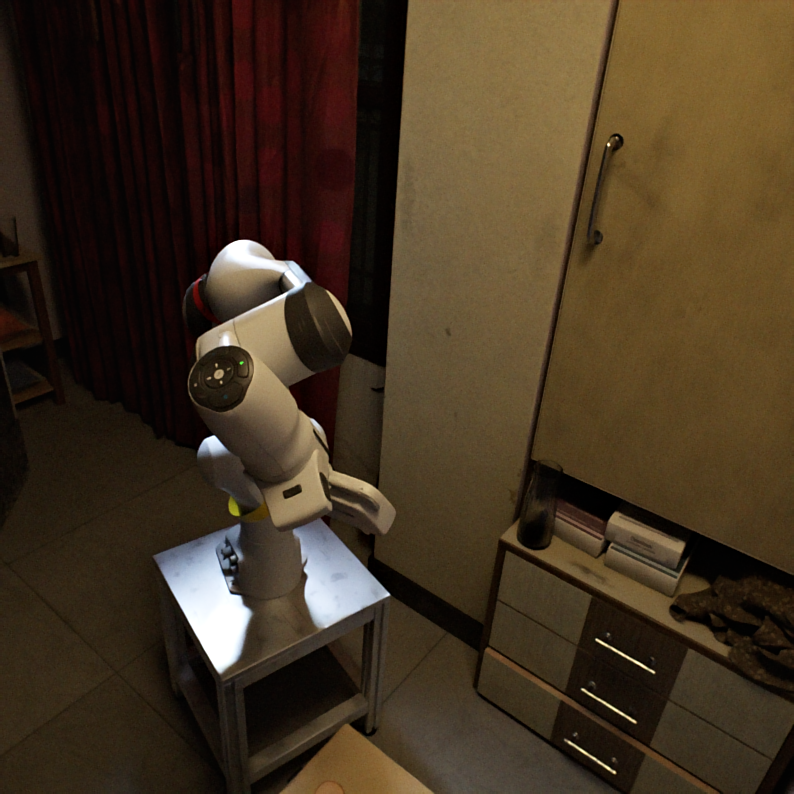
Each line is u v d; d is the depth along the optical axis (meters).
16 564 2.105
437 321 1.602
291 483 0.720
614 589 1.440
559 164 1.283
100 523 2.291
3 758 1.574
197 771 1.574
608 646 1.429
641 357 1.317
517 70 1.270
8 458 2.290
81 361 2.984
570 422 1.470
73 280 2.811
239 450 0.676
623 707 1.503
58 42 2.279
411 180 1.507
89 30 2.097
